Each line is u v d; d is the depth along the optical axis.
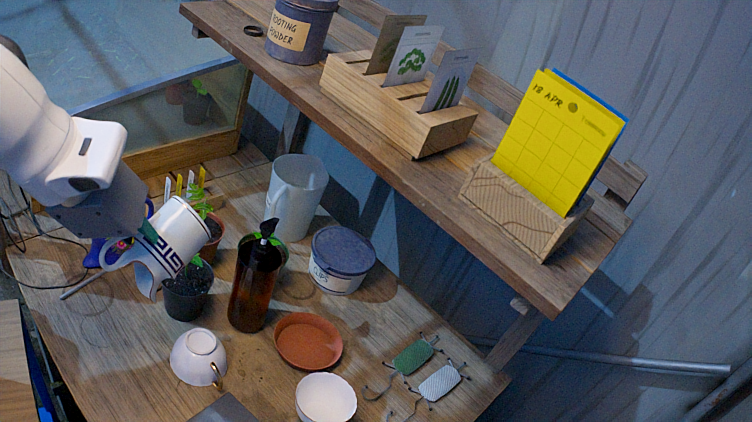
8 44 0.438
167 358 0.758
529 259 0.531
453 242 1.202
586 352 0.983
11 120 0.364
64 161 0.427
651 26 0.662
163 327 0.800
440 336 0.985
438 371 0.898
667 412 0.925
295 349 0.857
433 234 1.236
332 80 0.654
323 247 0.969
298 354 0.851
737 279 0.890
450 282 1.429
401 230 1.499
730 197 0.699
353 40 0.862
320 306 0.953
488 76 0.783
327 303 0.964
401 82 0.640
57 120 0.421
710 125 0.671
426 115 0.592
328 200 1.672
